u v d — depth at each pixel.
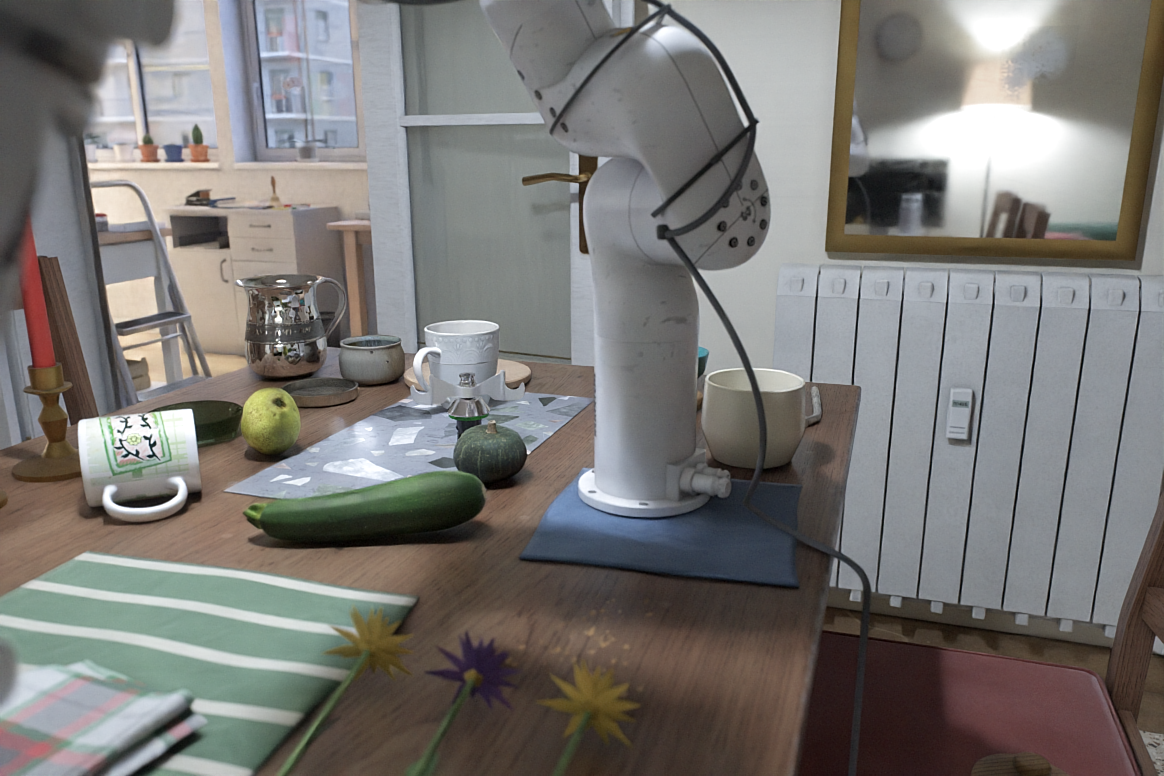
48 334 0.924
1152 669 1.869
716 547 0.760
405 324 2.130
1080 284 1.677
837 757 0.965
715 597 0.680
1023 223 1.725
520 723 0.533
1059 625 1.827
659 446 0.817
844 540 1.914
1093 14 1.606
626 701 0.509
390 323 2.149
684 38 0.656
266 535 0.793
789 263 1.876
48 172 2.686
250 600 0.673
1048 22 1.631
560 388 1.269
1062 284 1.686
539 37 0.680
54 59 0.232
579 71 0.681
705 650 0.609
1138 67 1.605
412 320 2.129
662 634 0.629
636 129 0.655
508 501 0.866
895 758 0.973
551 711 0.544
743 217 0.712
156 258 3.363
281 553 0.757
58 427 0.943
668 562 0.730
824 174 1.837
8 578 0.716
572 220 1.876
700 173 0.674
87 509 0.852
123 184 3.186
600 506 0.832
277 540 0.782
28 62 0.206
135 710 0.513
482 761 0.500
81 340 2.844
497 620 0.648
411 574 0.719
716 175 0.688
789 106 1.826
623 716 0.505
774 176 1.869
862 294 1.782
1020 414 1.741
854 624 2.048
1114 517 1.735
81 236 2.813
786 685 0.569
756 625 0.640
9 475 0.941
